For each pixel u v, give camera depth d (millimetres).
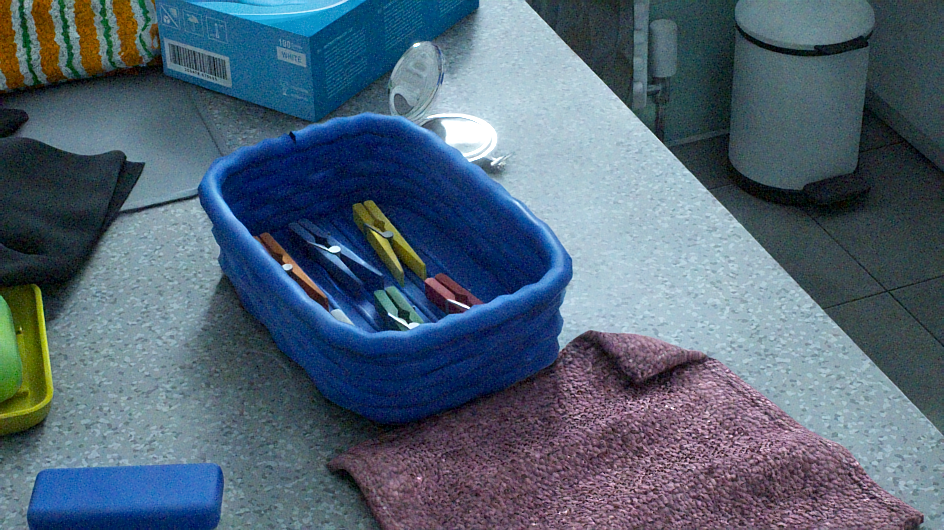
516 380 811
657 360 815
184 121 1037
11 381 808
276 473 780
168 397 826
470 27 1130
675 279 893
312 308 780
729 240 921
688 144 2751
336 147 930
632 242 922
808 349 842
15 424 799
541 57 1094
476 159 982
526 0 2389
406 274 892
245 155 901
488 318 774
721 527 737
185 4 1043
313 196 934
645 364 813
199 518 722
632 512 736
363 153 937
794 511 744
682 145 2749
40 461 791
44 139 1025
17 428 801
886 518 736
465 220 892
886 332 2336
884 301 2394
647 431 784
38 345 848
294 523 753
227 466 785
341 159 932
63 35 1064
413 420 793
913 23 2593
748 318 864
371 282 882
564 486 762
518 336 795
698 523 738
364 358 769
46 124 1039
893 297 2401
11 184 966
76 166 990
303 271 880
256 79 1041
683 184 967
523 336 798
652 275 896
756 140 2569
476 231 886
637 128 1019
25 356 849
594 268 903
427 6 1098
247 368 843
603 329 860
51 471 741
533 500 753
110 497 726
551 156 996
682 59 2674
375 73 1070
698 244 918
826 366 831
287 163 918
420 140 909
